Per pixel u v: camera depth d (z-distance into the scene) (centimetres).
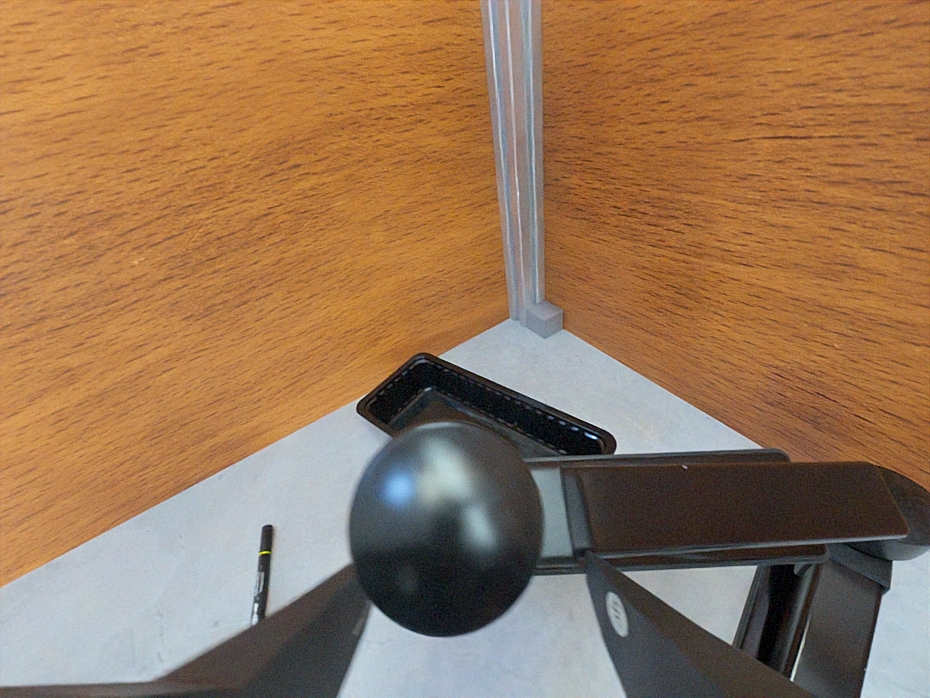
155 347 32.2
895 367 22.3
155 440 36.5
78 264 26.8
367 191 34.9
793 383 27.8
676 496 11.8
